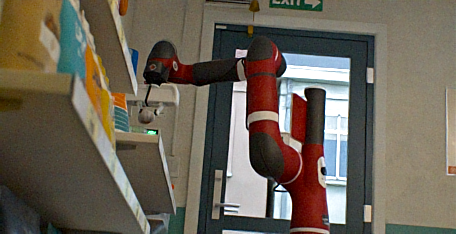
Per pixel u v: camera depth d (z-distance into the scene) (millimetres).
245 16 4377
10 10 853
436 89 4289
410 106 4255
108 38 1569
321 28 4369
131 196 1371
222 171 4114
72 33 1102
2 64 835
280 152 2489
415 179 4131
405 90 4282
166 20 4374
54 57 934
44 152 1033
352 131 4205
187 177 4103
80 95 813
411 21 4410
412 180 4129
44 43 887
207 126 4192
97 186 1240
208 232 4019
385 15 4417
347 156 4179
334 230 4039
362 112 4239
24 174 1190
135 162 2120
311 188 2562
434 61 4339
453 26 4407
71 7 1122
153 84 2723
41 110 838
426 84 4296
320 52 4340
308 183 2572
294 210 2559
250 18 4374
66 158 1058
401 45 4364
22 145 1004
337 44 4357
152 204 2757
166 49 2792
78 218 1599
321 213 2525
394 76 4306
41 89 772
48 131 923
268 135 2491
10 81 774
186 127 4187
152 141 1895
